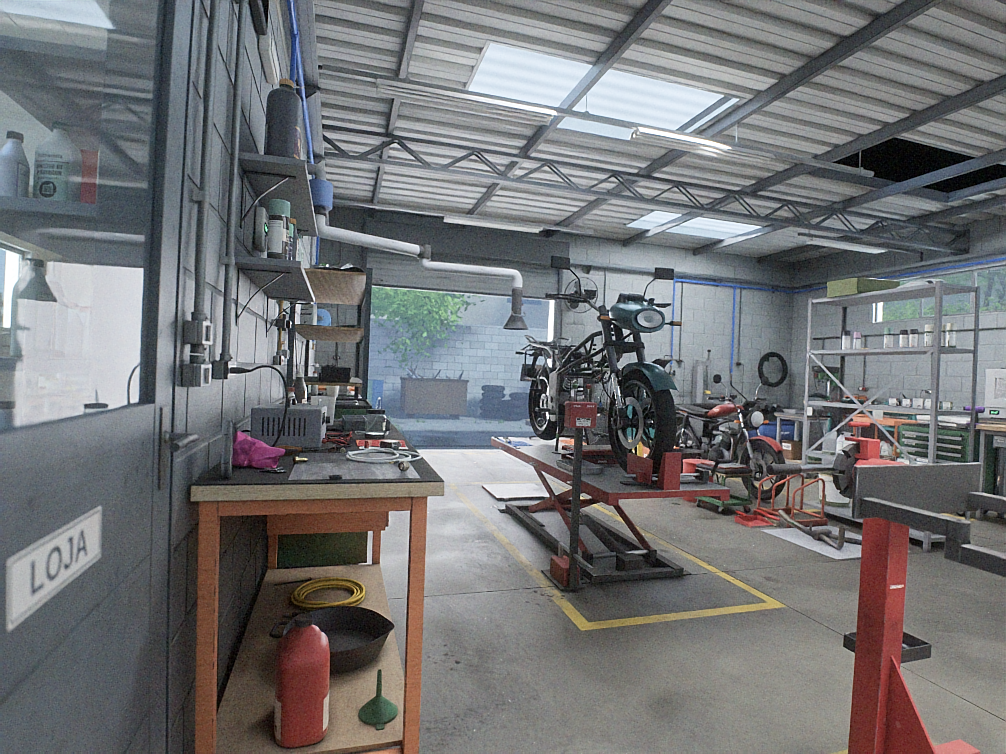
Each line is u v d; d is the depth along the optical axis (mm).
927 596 3080
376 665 1823
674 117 4814
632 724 1858
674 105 4600
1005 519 5002
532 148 5109
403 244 4821
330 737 1450
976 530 4578
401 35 3614
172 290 1094
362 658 1796
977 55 3487
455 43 3710
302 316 3903
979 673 2235
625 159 5525
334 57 3872
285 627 1884
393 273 7710
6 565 558
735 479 6668
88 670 758
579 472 3023
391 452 1829
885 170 5732
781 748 1749
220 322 1551
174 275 1103
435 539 3850
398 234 7471
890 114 4315
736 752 1726
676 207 5799
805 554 3804
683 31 3420
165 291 1050
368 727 1500
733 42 3513
